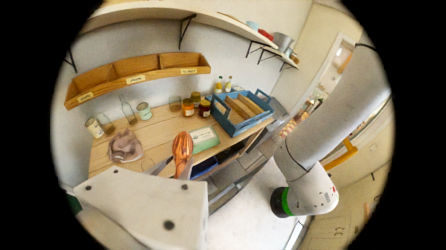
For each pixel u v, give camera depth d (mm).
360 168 501
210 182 1037
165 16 217
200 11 194
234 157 1205
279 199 296
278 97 1467
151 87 475
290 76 1170
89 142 319
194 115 603
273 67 1047
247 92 889
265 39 422
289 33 690
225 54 602
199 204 56
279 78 1327
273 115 1149
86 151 315
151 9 124
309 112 3433
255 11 396
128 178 64
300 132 201
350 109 82
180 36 353
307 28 632
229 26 340
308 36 688
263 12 415
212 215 265
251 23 372
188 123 547
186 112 543
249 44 624
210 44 489
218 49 544
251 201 323
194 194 66
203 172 779
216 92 736
